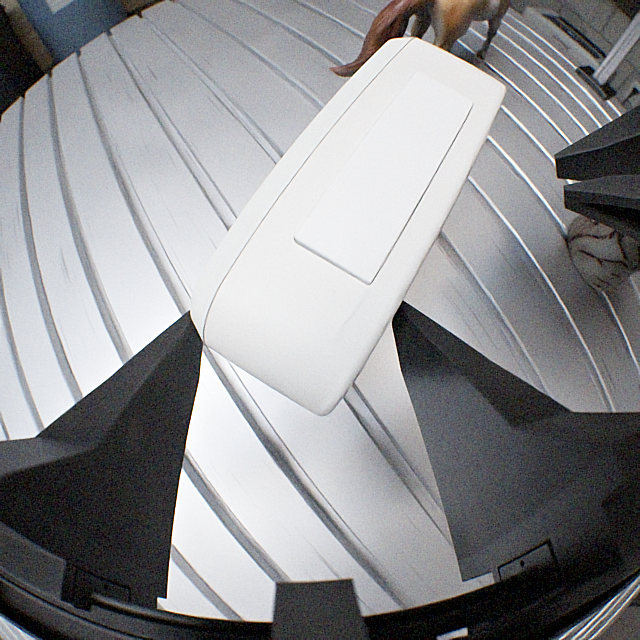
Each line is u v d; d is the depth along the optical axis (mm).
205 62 234
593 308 196
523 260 214
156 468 64
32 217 204
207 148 213
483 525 56
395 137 74
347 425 181
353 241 72
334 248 72
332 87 226
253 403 194
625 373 187
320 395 75
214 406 182
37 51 496
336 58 236
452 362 68
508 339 201
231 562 163
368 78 79
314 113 220
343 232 72
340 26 256
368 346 72
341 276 73
